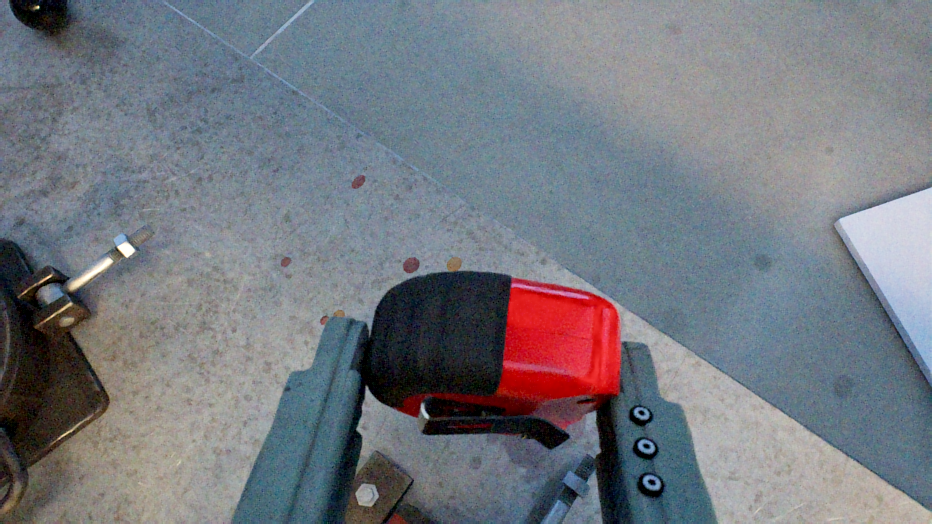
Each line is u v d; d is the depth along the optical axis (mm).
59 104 430
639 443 146
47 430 340
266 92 436
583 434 351
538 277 387
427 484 340
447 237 396
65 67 442
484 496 338
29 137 420
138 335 369
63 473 340
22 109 428
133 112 428
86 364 357
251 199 404
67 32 454
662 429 150
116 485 338
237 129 424
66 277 367
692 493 136
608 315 164
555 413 174
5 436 310
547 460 346
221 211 401
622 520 151
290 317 375
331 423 147
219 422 351
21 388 328
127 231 395
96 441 346
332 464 139
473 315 157
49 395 348
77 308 351
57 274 356
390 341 164
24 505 333
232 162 414
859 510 338
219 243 392
